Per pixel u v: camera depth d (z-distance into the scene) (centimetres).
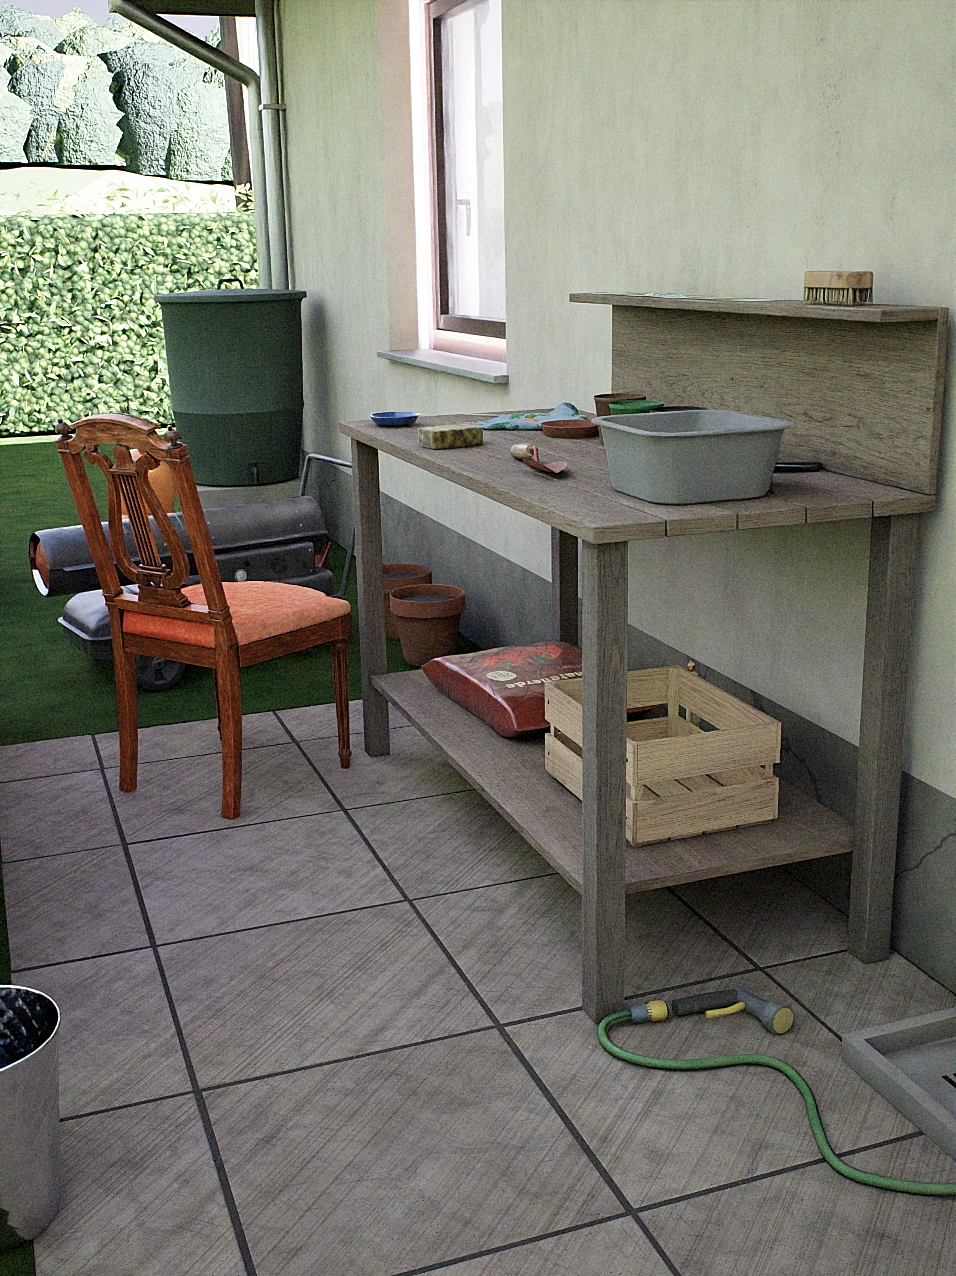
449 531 473.3
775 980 246.4
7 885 289.7
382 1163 198.9
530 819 261.7
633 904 275.6
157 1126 208.2
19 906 280.3
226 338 574.6
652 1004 232.7
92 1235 185.2
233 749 318.2
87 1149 203.2
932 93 220.0
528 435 309.2
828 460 251.3
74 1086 218.8
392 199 502.9
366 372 549.3
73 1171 198.3
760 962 252.4
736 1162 197.5
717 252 287.3
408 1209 189.2
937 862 240.7
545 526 392.0
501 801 270.5
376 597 348.3
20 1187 180.4
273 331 581.8
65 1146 204.0
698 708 279.5
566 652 336.2
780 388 263.5
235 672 315.4
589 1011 234.7
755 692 292.7
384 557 554.5
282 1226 186.4
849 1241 181.1
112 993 246.3
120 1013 239.8
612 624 215.3
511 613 425.5
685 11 288.6
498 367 431.6
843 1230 183.1
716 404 286.8
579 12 335.3
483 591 447.4
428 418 344.7
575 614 368.9
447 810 323.9
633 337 318.8
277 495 602.7
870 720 240.3
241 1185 194.9
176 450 290.6
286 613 326.1
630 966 252.0
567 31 342.8
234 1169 198.3
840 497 225.9
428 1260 179.6
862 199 239.9
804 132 253.7
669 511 217.0
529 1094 214.4
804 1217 185.8
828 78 245.1
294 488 604.6
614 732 220.2
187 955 259.2
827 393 249.2
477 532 446.6
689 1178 194.3
